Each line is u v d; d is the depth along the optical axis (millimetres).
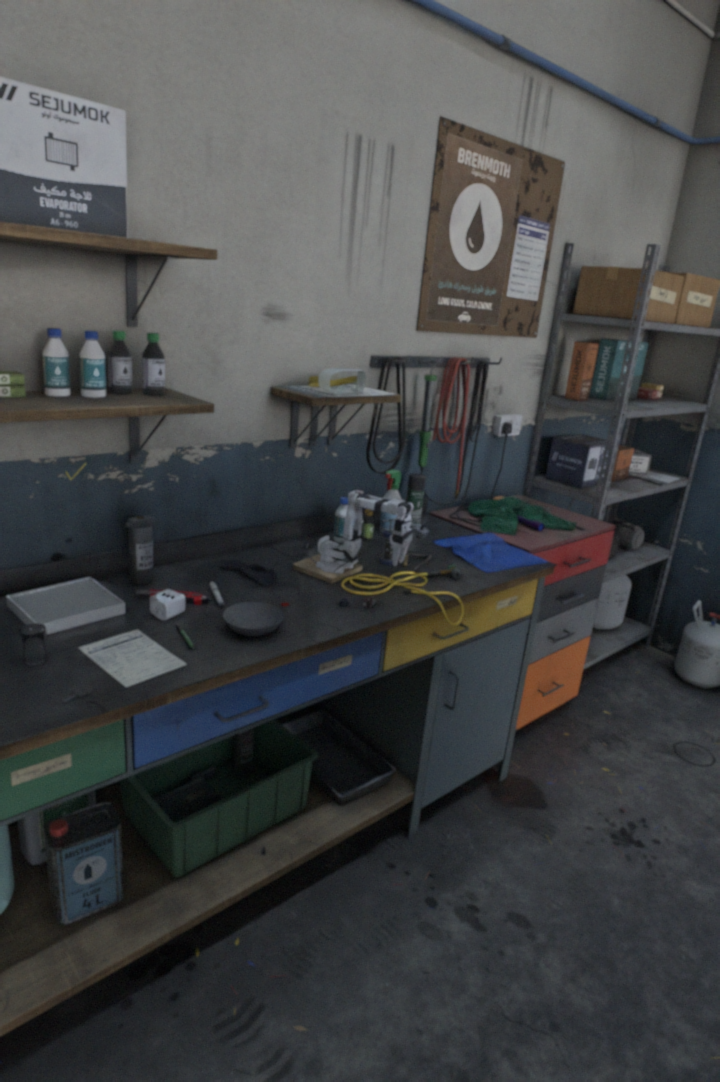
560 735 2925
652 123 2948
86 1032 1597
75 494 1796
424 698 2171
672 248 3393
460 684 2198
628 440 3703
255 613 1738
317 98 1905
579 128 2684
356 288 2200
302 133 1908
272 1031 1640
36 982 1509
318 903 2005
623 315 2780
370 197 2127
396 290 2314
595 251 3007
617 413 2791
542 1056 1638
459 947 1906
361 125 2025
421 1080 1563
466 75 2229
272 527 2252
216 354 1943
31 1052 1542
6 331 1569
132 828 1967
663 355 3512
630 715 3123
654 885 2178
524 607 2315
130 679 1427
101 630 1615
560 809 2483
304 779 2045
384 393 2149
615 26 2641
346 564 2042
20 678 1395
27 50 1429
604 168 2869
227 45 1698
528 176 2564
